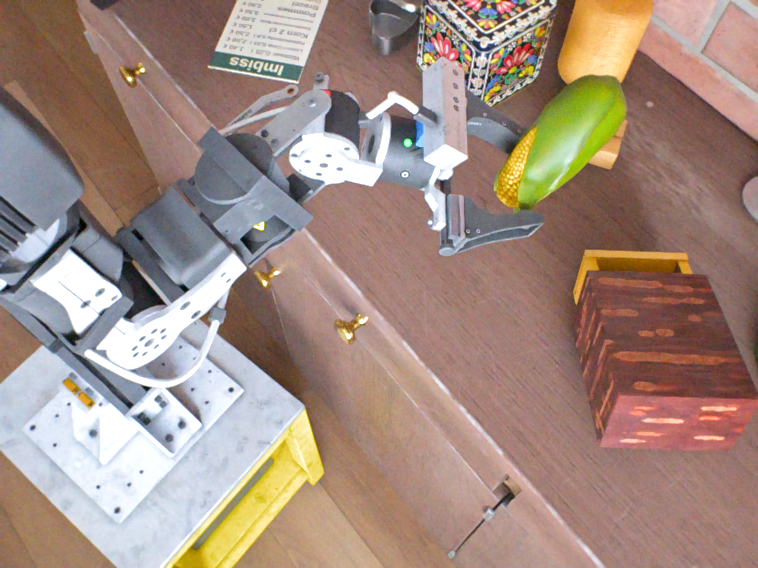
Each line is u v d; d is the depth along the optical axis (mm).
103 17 972
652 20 790
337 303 839
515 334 662
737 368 537
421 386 752
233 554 1244
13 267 390
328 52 816
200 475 973
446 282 686
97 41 1118
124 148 1801
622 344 553
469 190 733
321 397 1409
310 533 1392
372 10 832
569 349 656
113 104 1864
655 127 771
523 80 778
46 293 430
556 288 684
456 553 1197
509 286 684
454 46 718
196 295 545
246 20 835
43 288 415
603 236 710
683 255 642
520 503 708
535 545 755
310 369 1311
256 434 999
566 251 702
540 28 715
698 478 604
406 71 804
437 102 555
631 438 553
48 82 1897
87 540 1382
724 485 602
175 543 933
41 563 1363
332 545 1382
